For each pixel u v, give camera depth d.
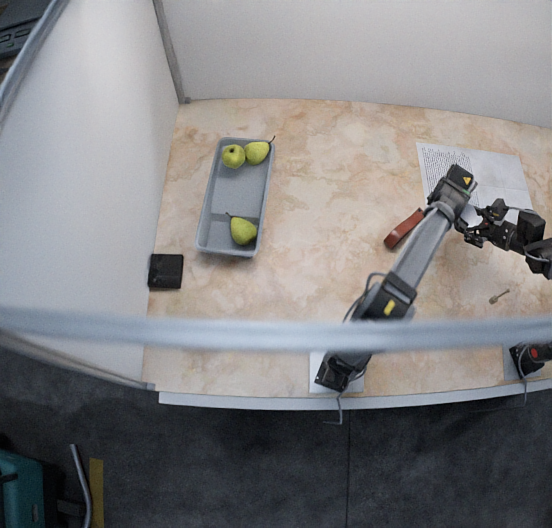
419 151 1.300
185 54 1.177
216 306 1.115
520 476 1.525
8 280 0.470
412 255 0.705
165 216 1.214
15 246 0.487
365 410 1.689
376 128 1.332
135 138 0.966
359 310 0.681
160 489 1.555
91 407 1.682
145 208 1.082
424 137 1.322
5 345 0.436
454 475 1.558
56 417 1.656
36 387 1.704
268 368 1.054
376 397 1.026
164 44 1.109
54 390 1.704
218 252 1.103
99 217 0.783
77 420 1.656
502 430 1.622
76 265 0.685
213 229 1.195
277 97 1.374
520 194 1.246
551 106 1.245
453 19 0.983
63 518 1.465
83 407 1.681
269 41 1.135
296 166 1.274
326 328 0.306
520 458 1.561
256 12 1.029
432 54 1.130
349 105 1.369
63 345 0.626
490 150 1.311
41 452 1.585
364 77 1.261
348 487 1.563
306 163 1.278
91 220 0.745
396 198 1.234
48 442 1.607
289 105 1.366
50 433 1.624
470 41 1.050
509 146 1.321
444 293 1.123
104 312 0.812
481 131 1.342
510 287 1.127
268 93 1.356
